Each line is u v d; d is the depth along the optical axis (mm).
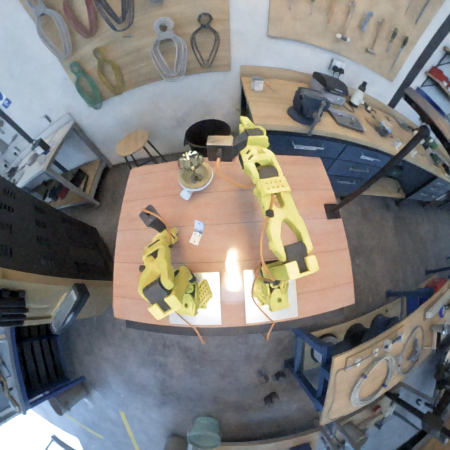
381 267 1206
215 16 395
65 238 765
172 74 768
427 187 902
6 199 297
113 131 1235
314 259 197
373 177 279
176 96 1030
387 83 548
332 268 439
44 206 672
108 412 672
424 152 660
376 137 628
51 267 498
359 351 414
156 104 1070
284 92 736
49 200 1380
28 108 441
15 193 383
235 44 623
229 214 508
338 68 615
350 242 1319
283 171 558
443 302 322
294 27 421
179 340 1102
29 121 565
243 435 674
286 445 457
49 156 729
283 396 867
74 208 1563
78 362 906
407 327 394
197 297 372
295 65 739
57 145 790
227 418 791
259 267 351
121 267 460
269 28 467
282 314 391
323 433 436
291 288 413
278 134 717
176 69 777
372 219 1387
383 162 774
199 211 515
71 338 1013
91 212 1523
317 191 528
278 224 221
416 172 1008
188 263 462
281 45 594
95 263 1002
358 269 1227
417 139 123
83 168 1529
